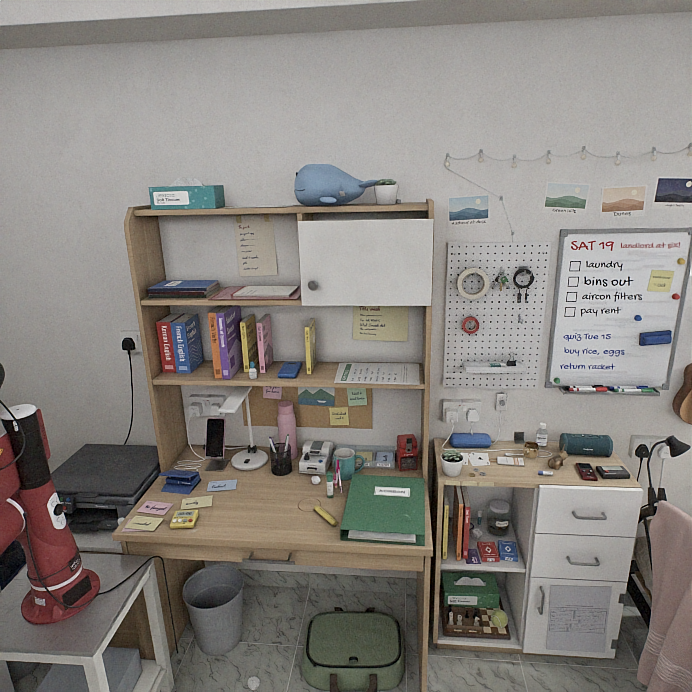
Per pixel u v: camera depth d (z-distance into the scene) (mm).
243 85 1799
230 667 2048
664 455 2000
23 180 1980
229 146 1865
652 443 2007
